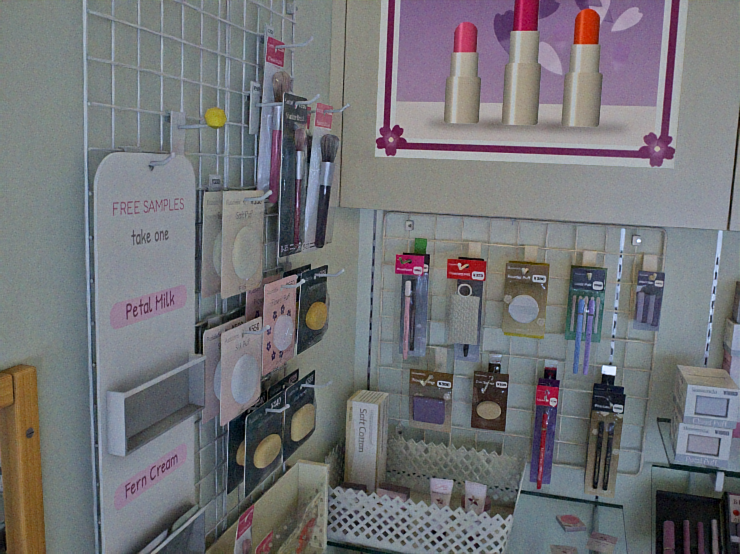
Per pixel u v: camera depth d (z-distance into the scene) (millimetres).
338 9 1101
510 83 1047
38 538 542
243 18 813
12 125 508
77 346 598
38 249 544
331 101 1125
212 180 759
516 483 1234
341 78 1115
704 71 963
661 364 1216
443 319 1318
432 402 1222
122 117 631
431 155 1096
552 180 1043
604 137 1019
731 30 946
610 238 1212
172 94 704
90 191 598
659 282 1139
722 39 951
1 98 495
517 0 1027
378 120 1112
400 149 1109
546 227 1241
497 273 1259
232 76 819
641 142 1005
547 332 1248
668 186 998
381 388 1373
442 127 1085
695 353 1197
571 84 1022
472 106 1067
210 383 766
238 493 903
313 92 1063
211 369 765
